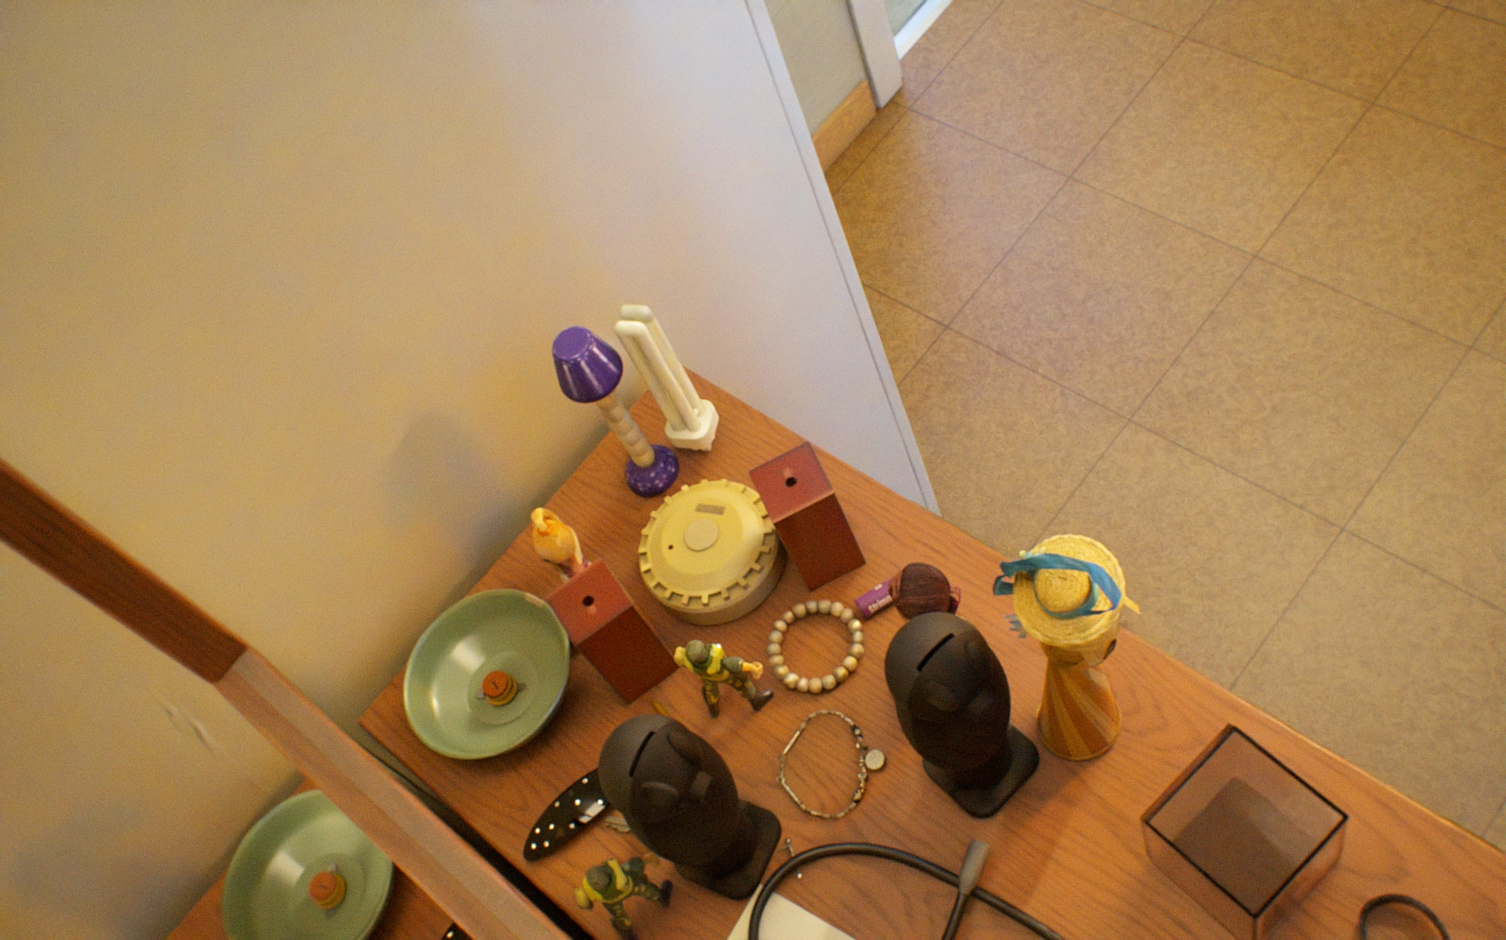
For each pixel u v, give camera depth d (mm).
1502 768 1626
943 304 2134
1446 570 1750
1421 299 1933
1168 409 1953
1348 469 1845
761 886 951
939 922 910
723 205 1185
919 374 2086
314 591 1040
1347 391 1897
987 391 2042
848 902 931
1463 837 854
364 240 932
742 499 1061
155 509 906
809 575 1028
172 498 912
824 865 947
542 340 1098
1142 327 2025
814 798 970
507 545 1178
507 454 1127
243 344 899
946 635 811
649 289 1164
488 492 1131
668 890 960
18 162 746
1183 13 2281
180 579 946
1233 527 1848
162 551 925
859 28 2212
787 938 930
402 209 943
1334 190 2051
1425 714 1676
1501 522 1760
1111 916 884
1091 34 2311
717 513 1054
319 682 1087
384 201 929
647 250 1140
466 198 979
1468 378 1861
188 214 831
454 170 960
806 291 1330
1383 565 1773
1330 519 1819
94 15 740
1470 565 1745
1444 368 1877
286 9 818
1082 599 768
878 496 1069
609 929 964
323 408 970
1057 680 864
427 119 925
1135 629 1817
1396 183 2029
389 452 1033
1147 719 937
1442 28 2136
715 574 1032
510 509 1160
